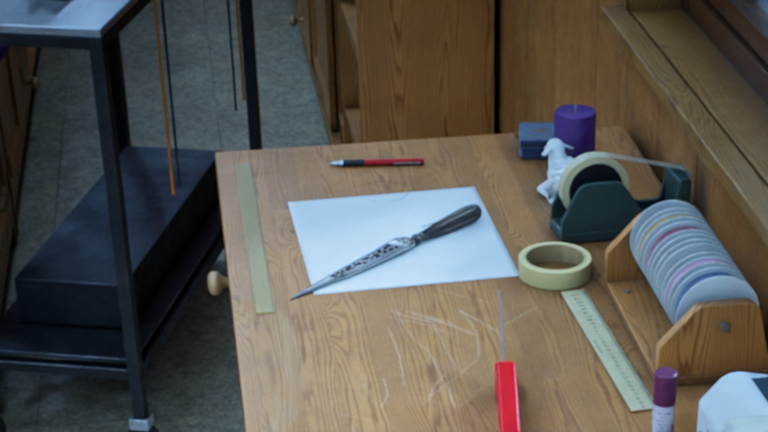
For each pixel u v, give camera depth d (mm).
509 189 2545
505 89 3854
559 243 2326
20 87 4928
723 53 2526
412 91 3881
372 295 2253
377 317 2201
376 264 2331
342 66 4282
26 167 4918
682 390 2039
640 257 2172
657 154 2627
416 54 3840
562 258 2331
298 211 2481
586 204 2356
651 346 2106
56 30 3146
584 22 3031
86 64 5654
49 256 3667
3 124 4408
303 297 2249
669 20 2666
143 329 3602
